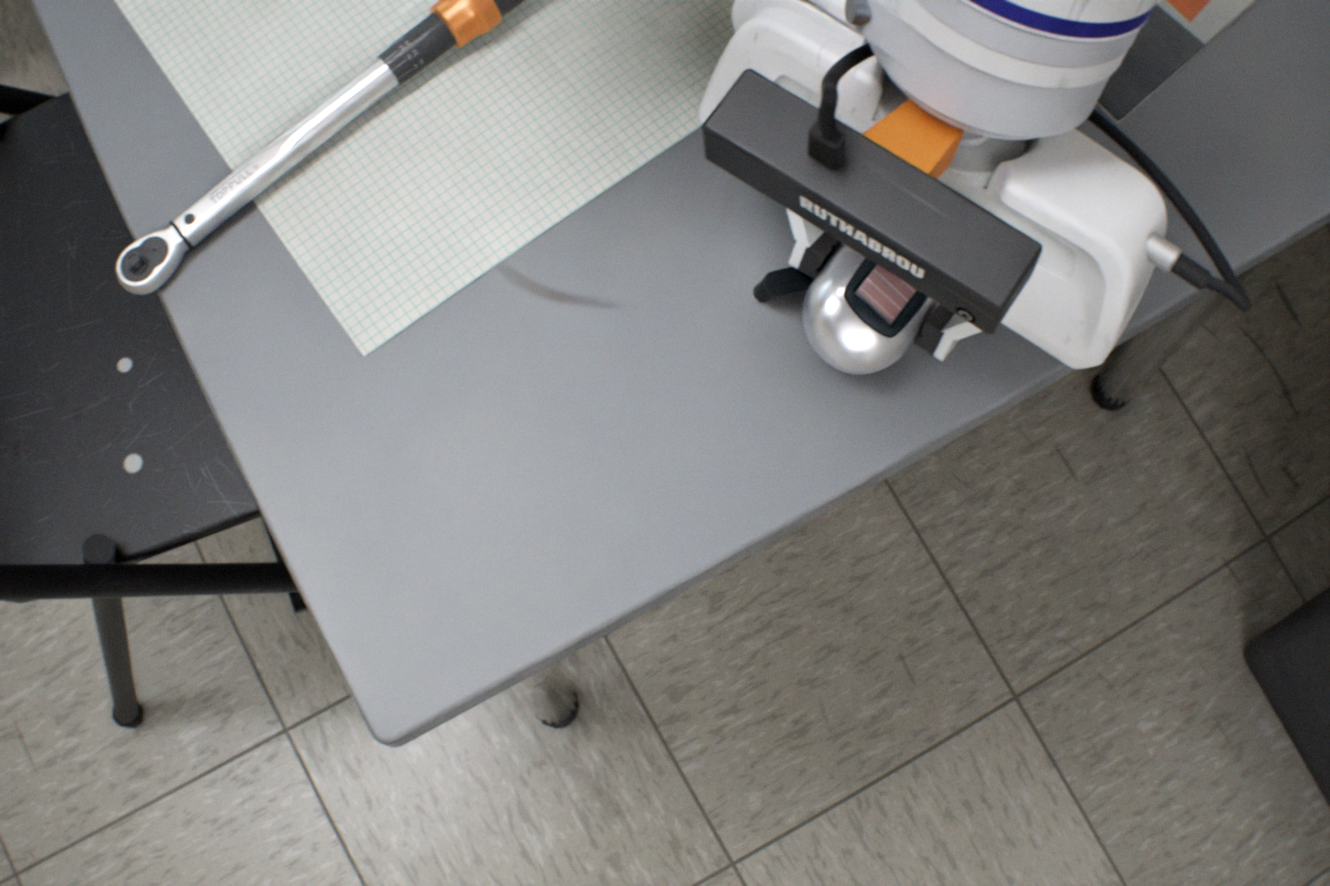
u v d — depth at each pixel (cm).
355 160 71.0
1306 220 70.0
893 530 141.6
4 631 139.6
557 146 71.1
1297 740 133.8
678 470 66.9
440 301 69.0
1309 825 133.5
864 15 52.3
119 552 95.2
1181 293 69.0
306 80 72.2
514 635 65.0
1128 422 144.3
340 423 67.6
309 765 136.2
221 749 136.6
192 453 96.9
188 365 98.5
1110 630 138.9
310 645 139.2
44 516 95.9
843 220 51.6
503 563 65.9
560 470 66.9
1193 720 136.4
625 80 72.0
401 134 71.3
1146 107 71.6
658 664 138.5
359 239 69.9
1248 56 72.4
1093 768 135.4
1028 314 59.7
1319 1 73.4
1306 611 124.0
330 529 66.3
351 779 135.9
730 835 134.3
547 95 71.8
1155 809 134.3
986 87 51.1
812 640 139.0
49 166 102.7
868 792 135.2
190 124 71.8
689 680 138.1
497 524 66.3
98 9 73.7
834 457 67.0
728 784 135.5
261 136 71.4
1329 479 142.5
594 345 68.5
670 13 73.0
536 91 71.9
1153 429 144.0
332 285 69.3
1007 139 53.8
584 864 133.7
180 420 97.5
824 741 136.5
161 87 72.4
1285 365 145.7
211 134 71.5
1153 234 56.0
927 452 68.6
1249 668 137.7
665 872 133.5
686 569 65.7
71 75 72.7
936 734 136.5
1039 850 133.5
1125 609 139.4
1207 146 71.0
